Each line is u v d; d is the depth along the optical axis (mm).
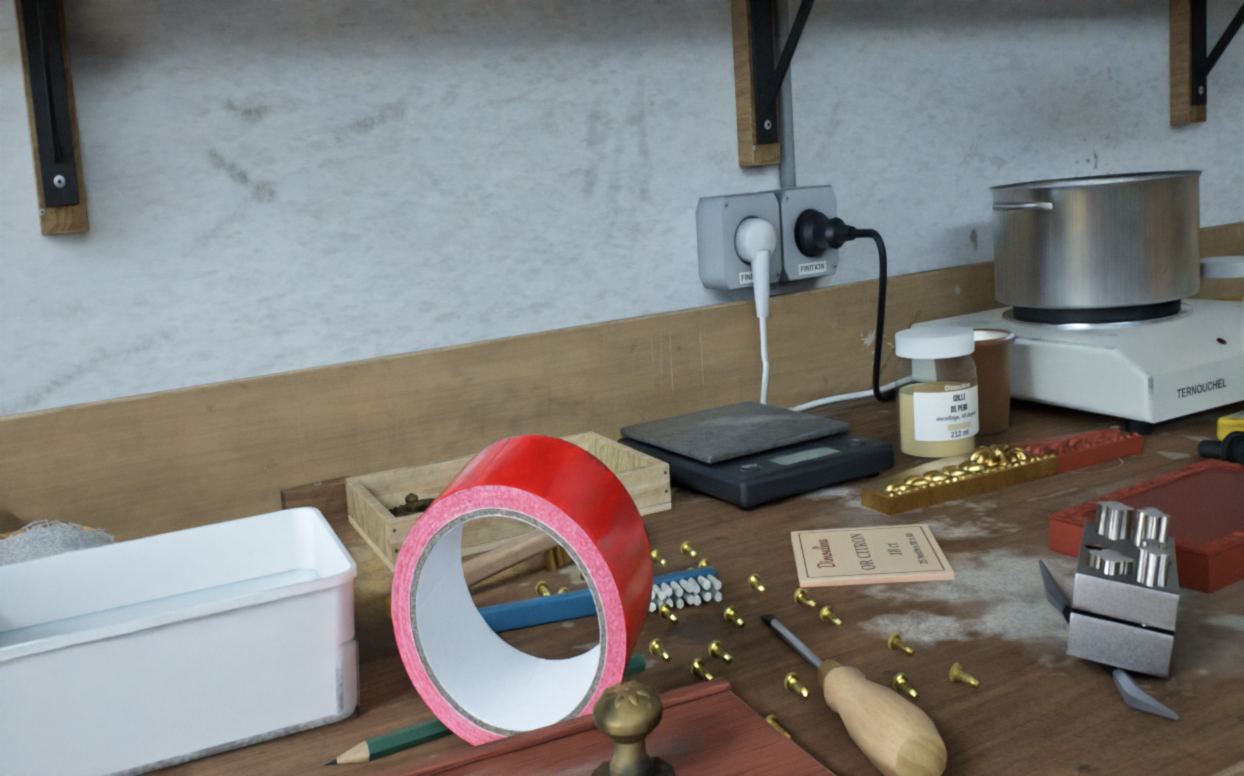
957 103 1296
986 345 993
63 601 640
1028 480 865
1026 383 1055
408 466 947
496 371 1039
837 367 1208
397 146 1017
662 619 668
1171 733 491
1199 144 1479
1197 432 956
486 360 1034
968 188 1313
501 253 1068
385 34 1005
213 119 948
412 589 516
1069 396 1012
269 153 970
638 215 1129
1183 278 1059
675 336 1118
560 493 498
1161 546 547
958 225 1311
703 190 1159
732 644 624
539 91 1073
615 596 491
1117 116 1410
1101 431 921
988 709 526
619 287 1125
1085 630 539
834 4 1212
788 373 1181
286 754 547
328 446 976
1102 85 1395
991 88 1317
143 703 532
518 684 551
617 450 946
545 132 1079
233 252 963
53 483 885
